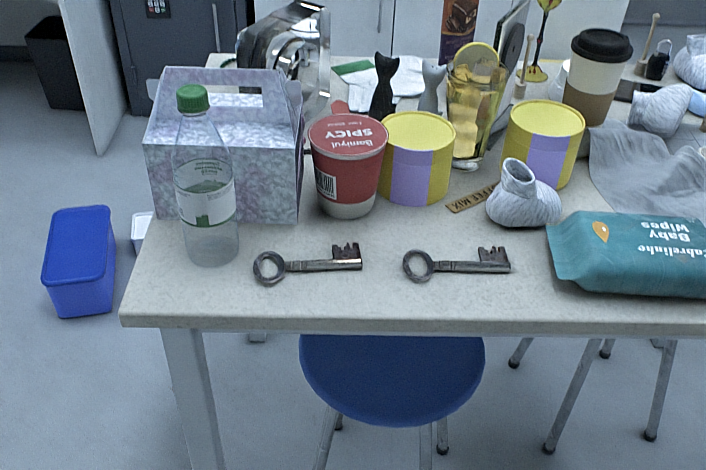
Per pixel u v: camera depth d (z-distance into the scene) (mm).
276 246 820
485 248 829
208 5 2165
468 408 1510
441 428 1342
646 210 893
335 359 1037
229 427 1454
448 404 982
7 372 1546
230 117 825
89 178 2134
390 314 740
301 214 870
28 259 1839
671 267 740
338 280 778
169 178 811
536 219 843
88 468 1369
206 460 974
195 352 819
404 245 829
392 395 989
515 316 743
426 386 1004
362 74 1170
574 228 798
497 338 1672
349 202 840
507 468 1399
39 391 1509
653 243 764
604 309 755
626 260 744
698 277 739
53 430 1434
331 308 744
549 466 1405
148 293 753
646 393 1556
